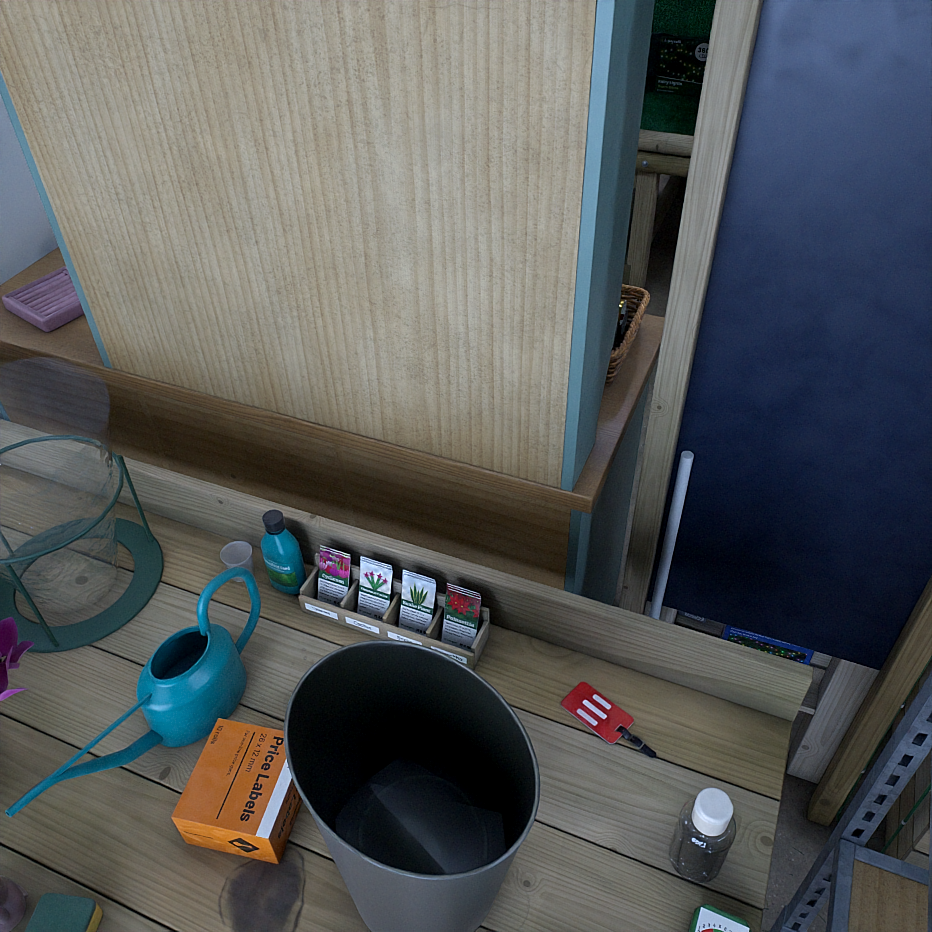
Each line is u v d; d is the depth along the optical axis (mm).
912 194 1000
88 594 1316
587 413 1319
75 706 1173
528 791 795
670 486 1439
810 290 1124
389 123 1074
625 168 1132
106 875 1006
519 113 999
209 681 1091
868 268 1076
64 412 1843
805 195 1049
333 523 1275
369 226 1188
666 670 1162
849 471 1280
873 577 1392
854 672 1617
